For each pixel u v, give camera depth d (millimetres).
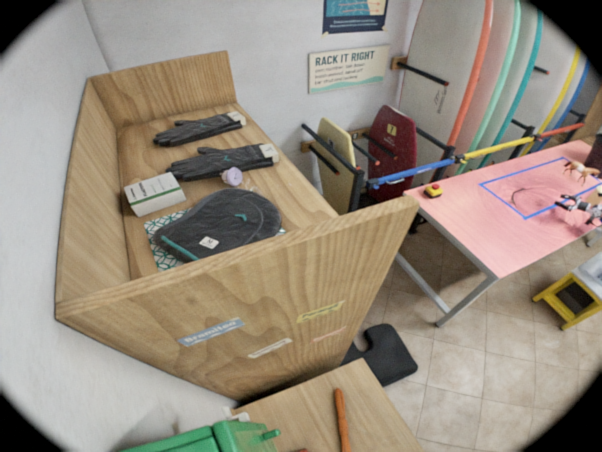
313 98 1908
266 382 930
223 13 1323
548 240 1381
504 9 1311
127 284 300
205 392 700
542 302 1949
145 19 1214
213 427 254
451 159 1781
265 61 1599
